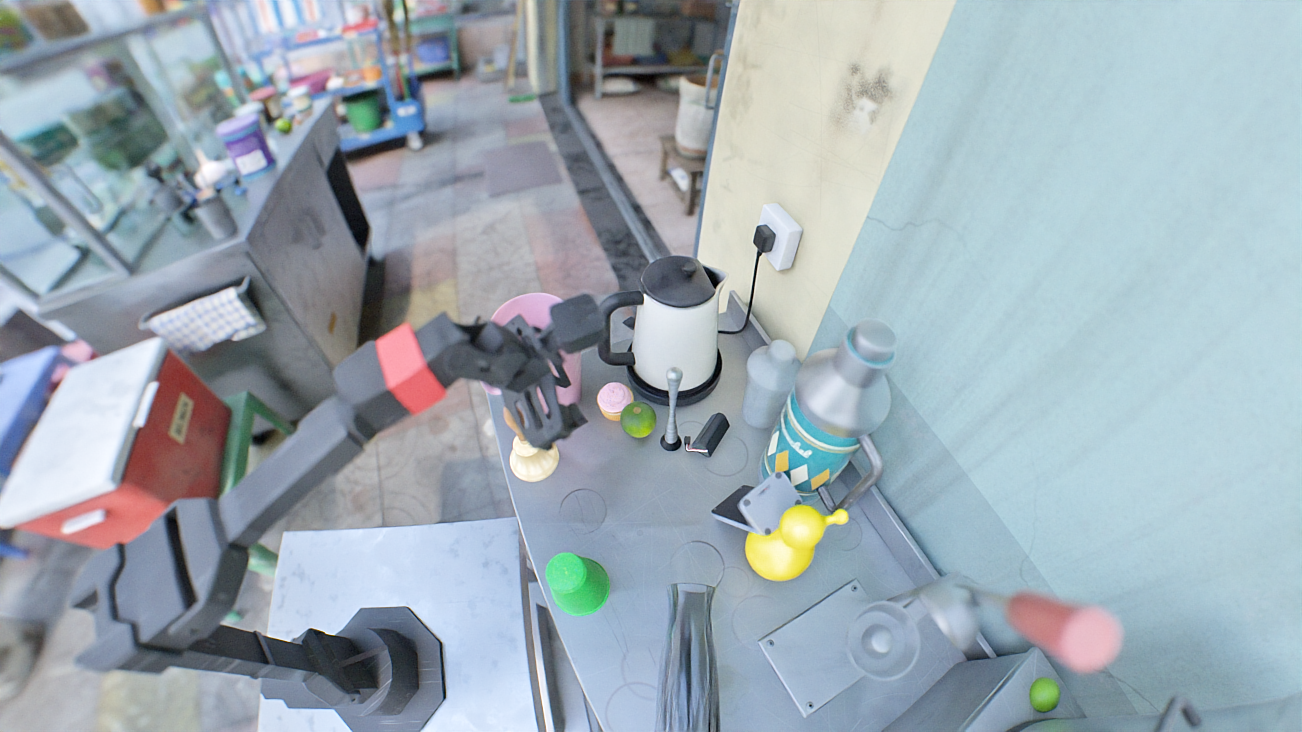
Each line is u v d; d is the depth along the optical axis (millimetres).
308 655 269
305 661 258
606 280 1917
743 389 802
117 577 102
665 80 3668
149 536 126
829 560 635
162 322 486
